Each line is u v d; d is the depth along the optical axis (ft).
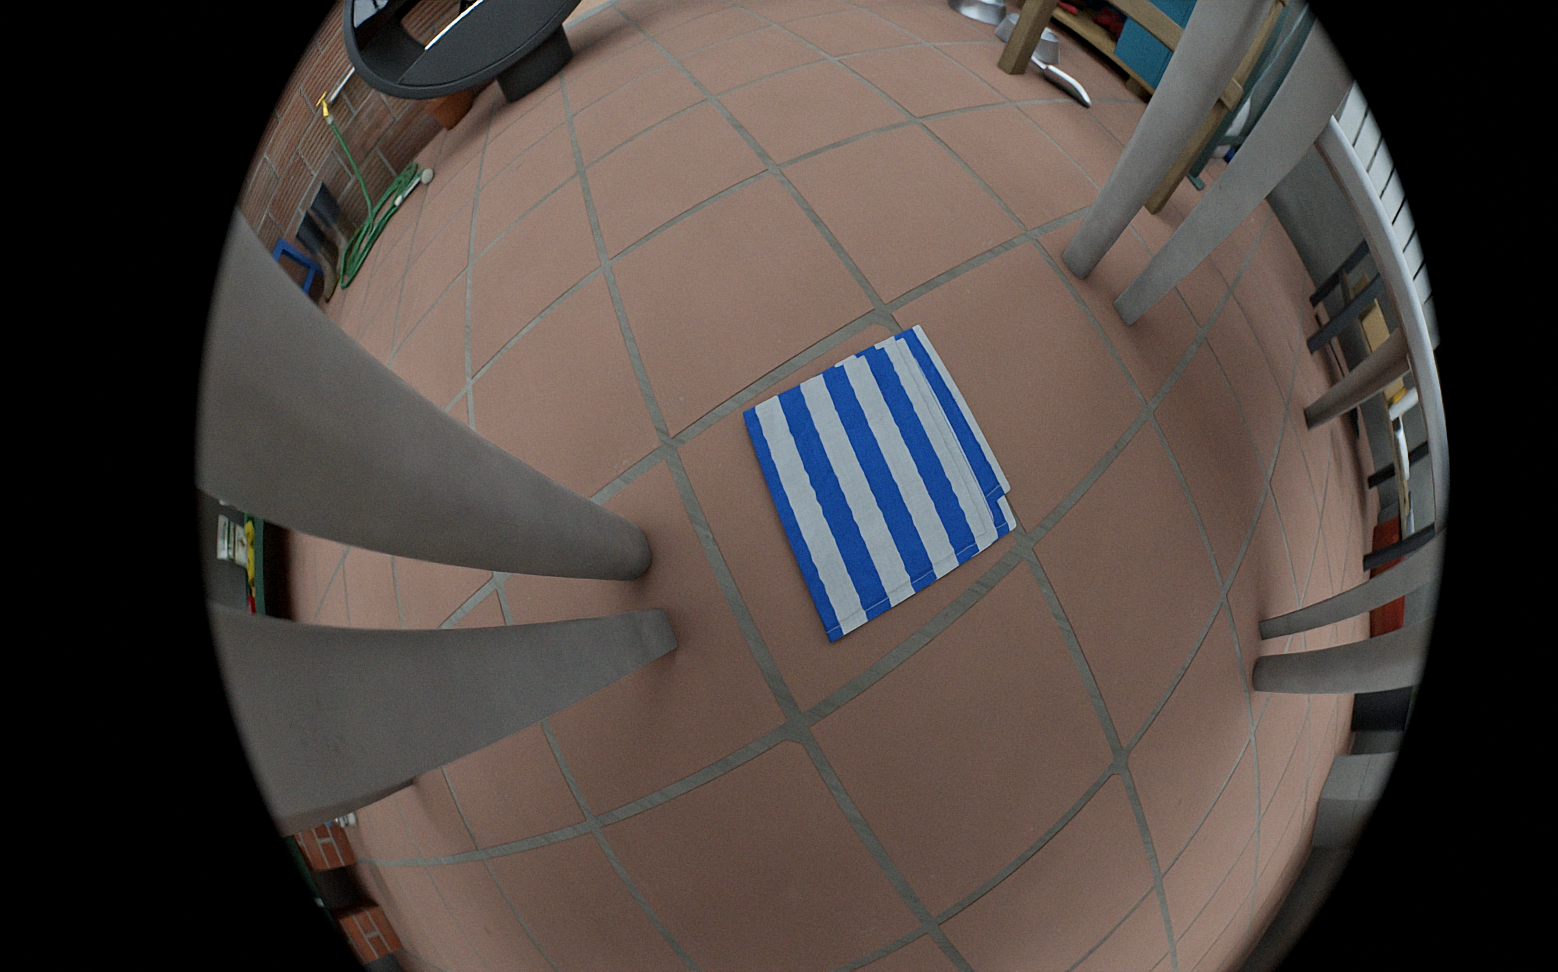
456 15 1.323
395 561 1.109
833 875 0.898
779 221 1.470
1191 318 1.413
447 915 0.583
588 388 1.296
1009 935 0.779
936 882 0.878
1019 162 1.618
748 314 1.355
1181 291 1.451
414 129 2.028
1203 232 0.818
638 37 2.216
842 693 1.056
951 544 1.138
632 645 0.846
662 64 1.974
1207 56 0.342
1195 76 0.430
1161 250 1.040
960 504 1.165
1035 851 0.883
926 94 1.766
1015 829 0.914
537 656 0.521
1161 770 0.903
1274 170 0.402
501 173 1.761
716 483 1.206
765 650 1.088
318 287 1.820
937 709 1.034
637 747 0.999
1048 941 0.742
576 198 1.582
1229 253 1.612
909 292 1.381
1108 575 1.114
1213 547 1.116
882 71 1.837
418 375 1.361
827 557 1.131
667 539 1.164
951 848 0.911
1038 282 1.404
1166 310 1.409
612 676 0.708
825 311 1.354
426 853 0.703
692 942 0.799
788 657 1.080
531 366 1.330
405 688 0.236
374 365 0.233
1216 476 1.194
